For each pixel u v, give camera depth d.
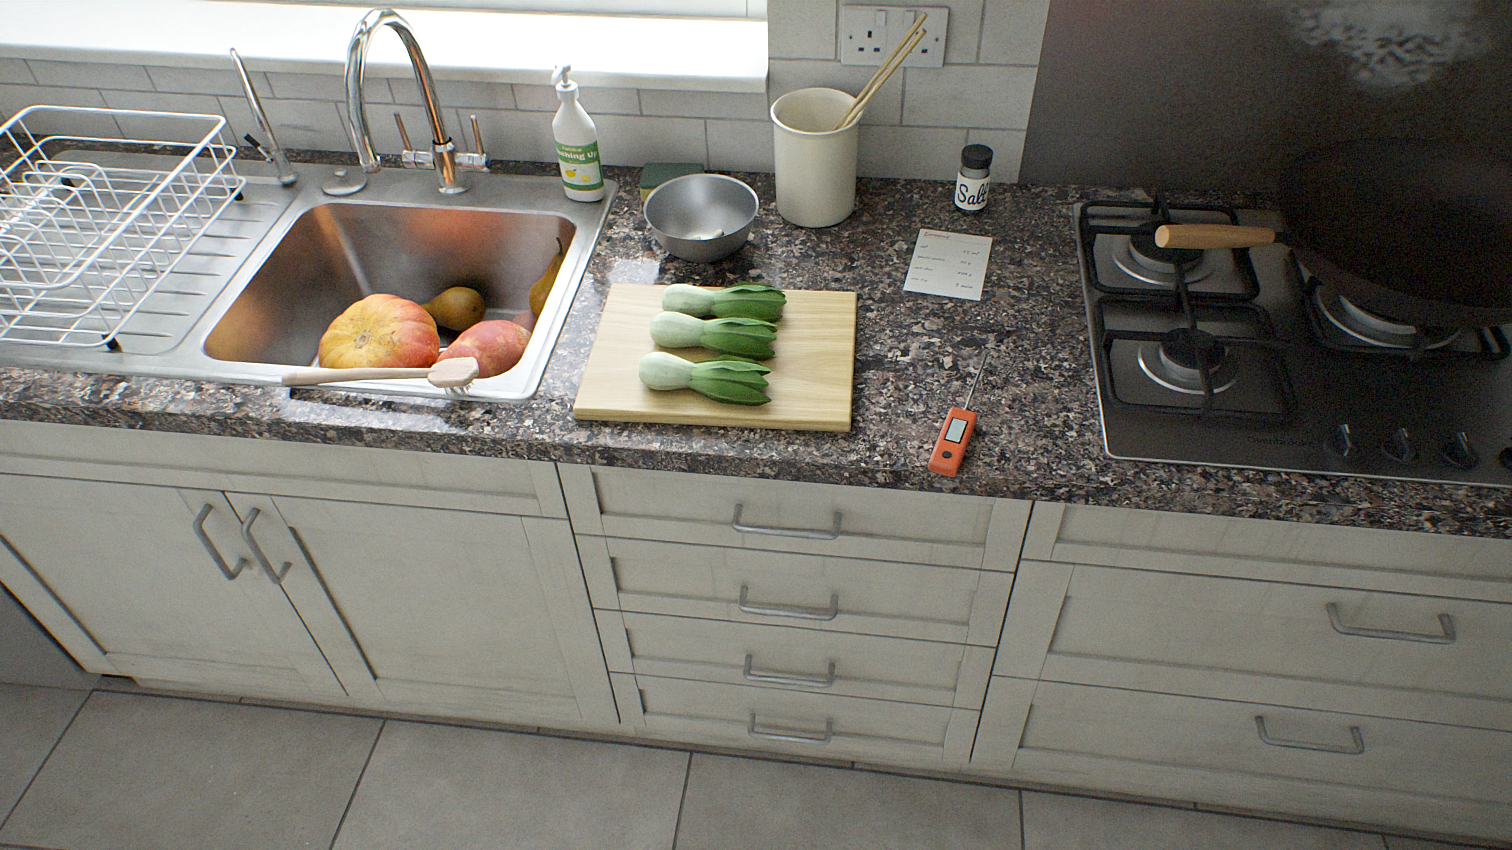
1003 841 1.803
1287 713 1.504
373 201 1.620
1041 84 1.487
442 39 1.624
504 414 1.284
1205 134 1.509
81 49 1.633
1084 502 1.198
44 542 1.633
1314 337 1.326
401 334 1.514
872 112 1.552
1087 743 1.655
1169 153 1.537
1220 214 1.518
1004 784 1.874
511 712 1.832
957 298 1.414
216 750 1.973
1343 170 1.393
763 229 1.541
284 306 1.574
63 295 1.484
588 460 1.262
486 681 1.776
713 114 1.589
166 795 1.915
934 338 1.358
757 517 1.358
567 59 1.567
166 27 1.675
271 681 1.863
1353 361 1.293
